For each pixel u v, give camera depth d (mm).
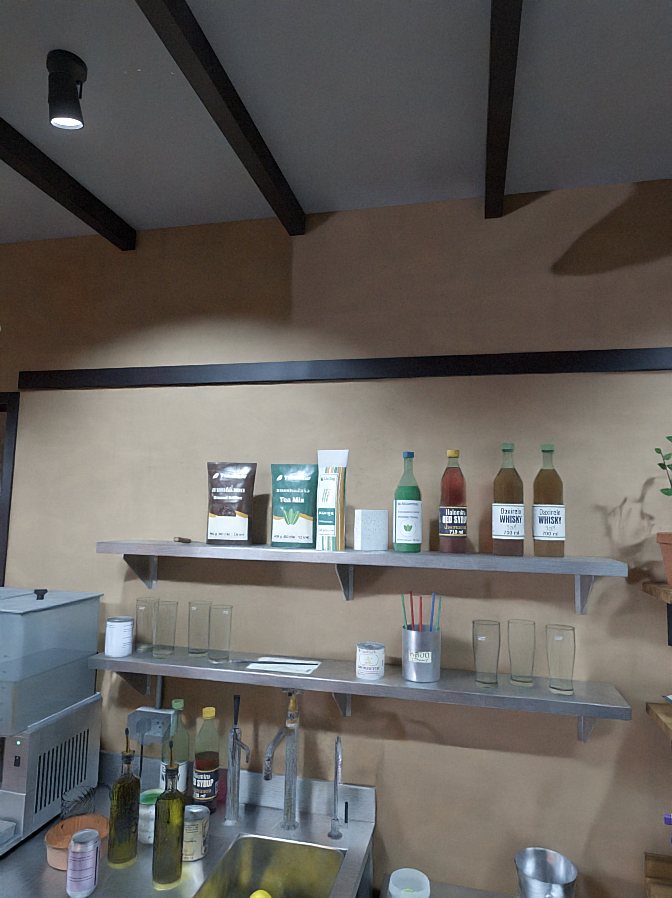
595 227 1632
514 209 1690
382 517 1596
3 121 1417
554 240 1654
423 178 1629
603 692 1415
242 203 1785
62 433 1958
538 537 1458
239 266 1873
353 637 1663
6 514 1962
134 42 1175
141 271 1955
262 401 1805
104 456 1911
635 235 1606
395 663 1629
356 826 1564
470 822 1541
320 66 1227
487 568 1409
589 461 1570
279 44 1171
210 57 1174
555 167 1562
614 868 1454
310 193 1720
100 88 1307
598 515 1550
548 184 1643
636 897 1437
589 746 1496
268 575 1740
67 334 1996
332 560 1498
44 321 2023
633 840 1451
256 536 1762
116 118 1407
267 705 1699
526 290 1657
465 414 1659
